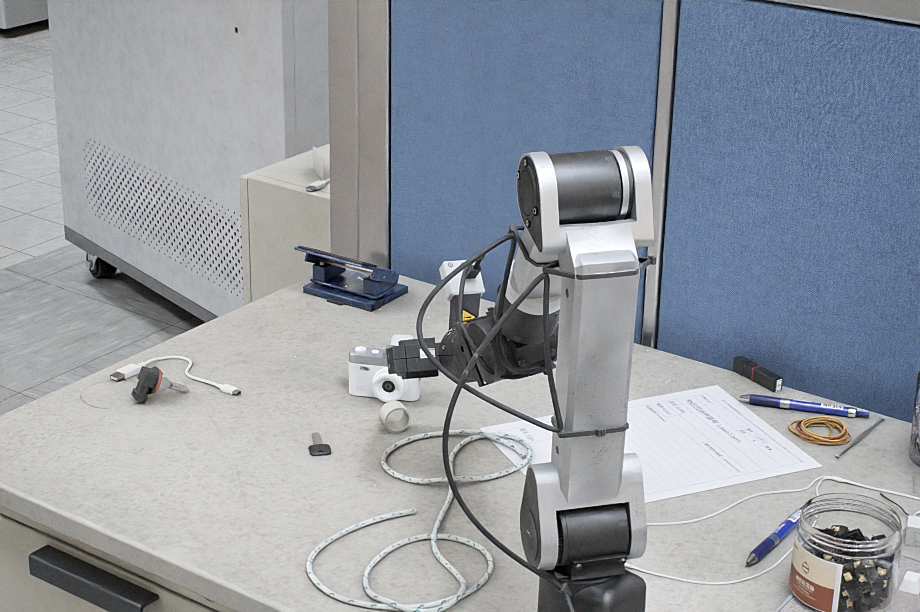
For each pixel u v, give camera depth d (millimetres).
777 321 1993
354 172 2302
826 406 1911
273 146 3333
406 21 2175
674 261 2051
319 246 2710
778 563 1621
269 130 3330
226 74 3407
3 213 4618
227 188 3509
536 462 1797
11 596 1854
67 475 1755
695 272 2038
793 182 1926
